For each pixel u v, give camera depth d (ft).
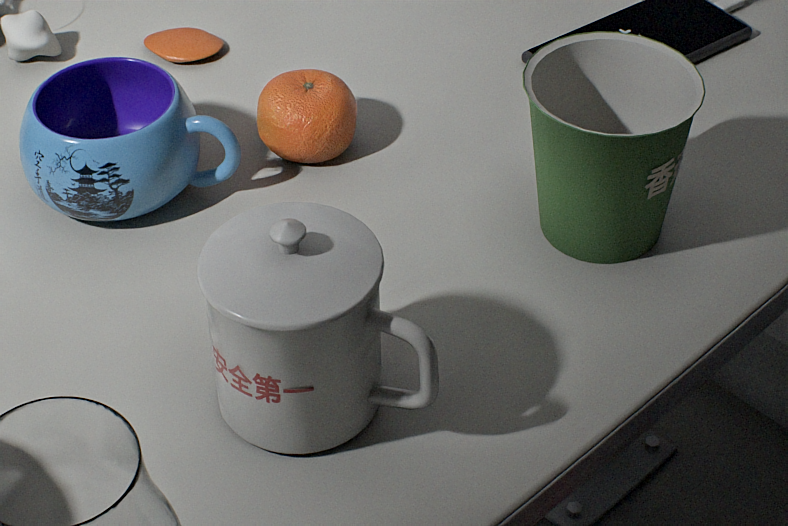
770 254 2.927
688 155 3.159
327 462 2.549
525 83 2.773
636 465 5.685
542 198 2.897
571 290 2.856
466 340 2.761
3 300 2.848
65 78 3.062
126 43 3.488
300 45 3.470
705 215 3.015
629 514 5.545
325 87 3.094
